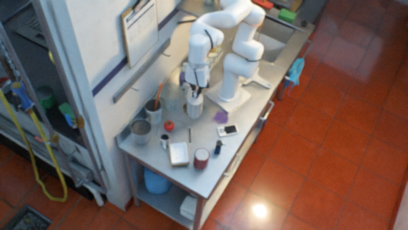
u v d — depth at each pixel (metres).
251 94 2.263
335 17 4.018
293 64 2.584
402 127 3.257
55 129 2.179
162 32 1.860
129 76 1.771
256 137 3.001
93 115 1.713
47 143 1.916
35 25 2.603
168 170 1.947
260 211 2.750
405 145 3.154
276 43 2.778
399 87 3.515
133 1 1.502
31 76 2.373
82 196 2.732
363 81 3.529
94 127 1.815
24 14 2.682
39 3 1.183
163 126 2.096
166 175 1.941
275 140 3.101
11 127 2.485
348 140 3.147
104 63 1.527
